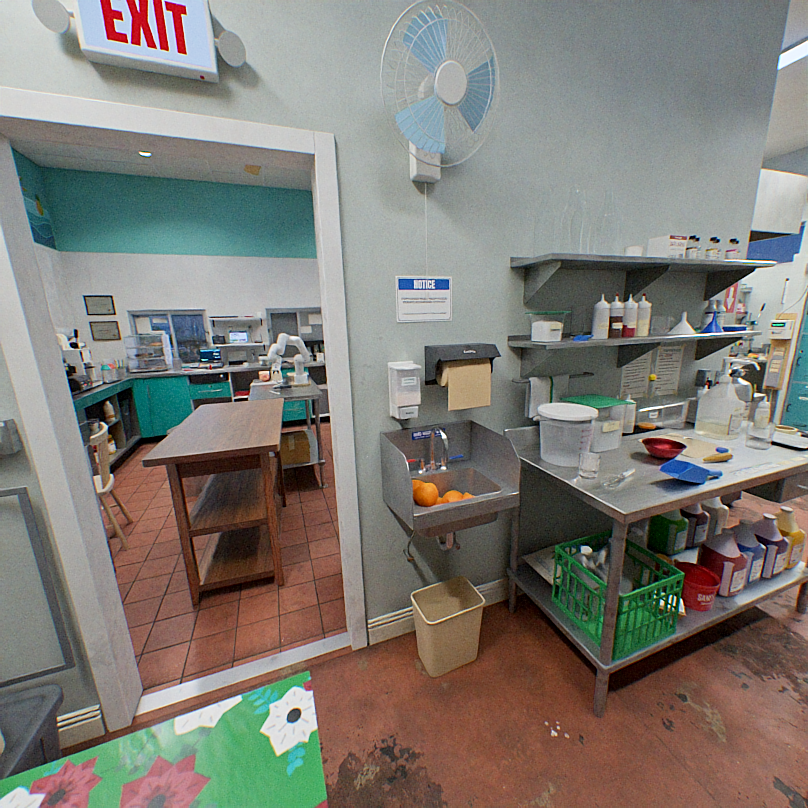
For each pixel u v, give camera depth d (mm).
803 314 4229
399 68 1294
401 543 1704
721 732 1340
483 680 1557
